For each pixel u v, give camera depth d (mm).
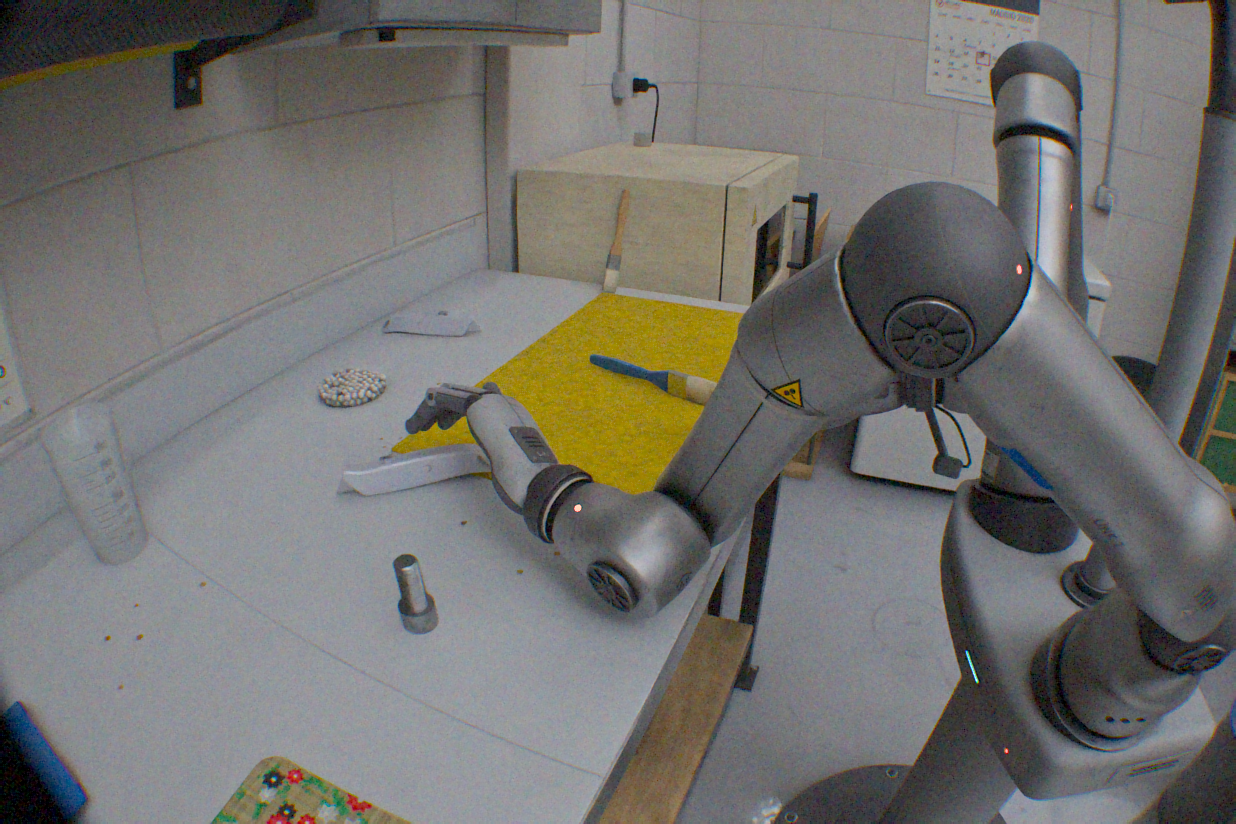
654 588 449
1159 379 528
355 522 597
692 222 1213
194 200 694
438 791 350
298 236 894
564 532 488
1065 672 478
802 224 2590
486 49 1227
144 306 647
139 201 608
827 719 1379
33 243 469
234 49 576
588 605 526
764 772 1248
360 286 1021
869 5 2168
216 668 403
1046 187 474
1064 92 497
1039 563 687
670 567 458
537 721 415
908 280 280
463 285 1246
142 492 586
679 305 1165
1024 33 1996
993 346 282
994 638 587
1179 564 310
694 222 1212
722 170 1319
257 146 775
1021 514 713
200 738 339
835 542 1990
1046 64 505
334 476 663
